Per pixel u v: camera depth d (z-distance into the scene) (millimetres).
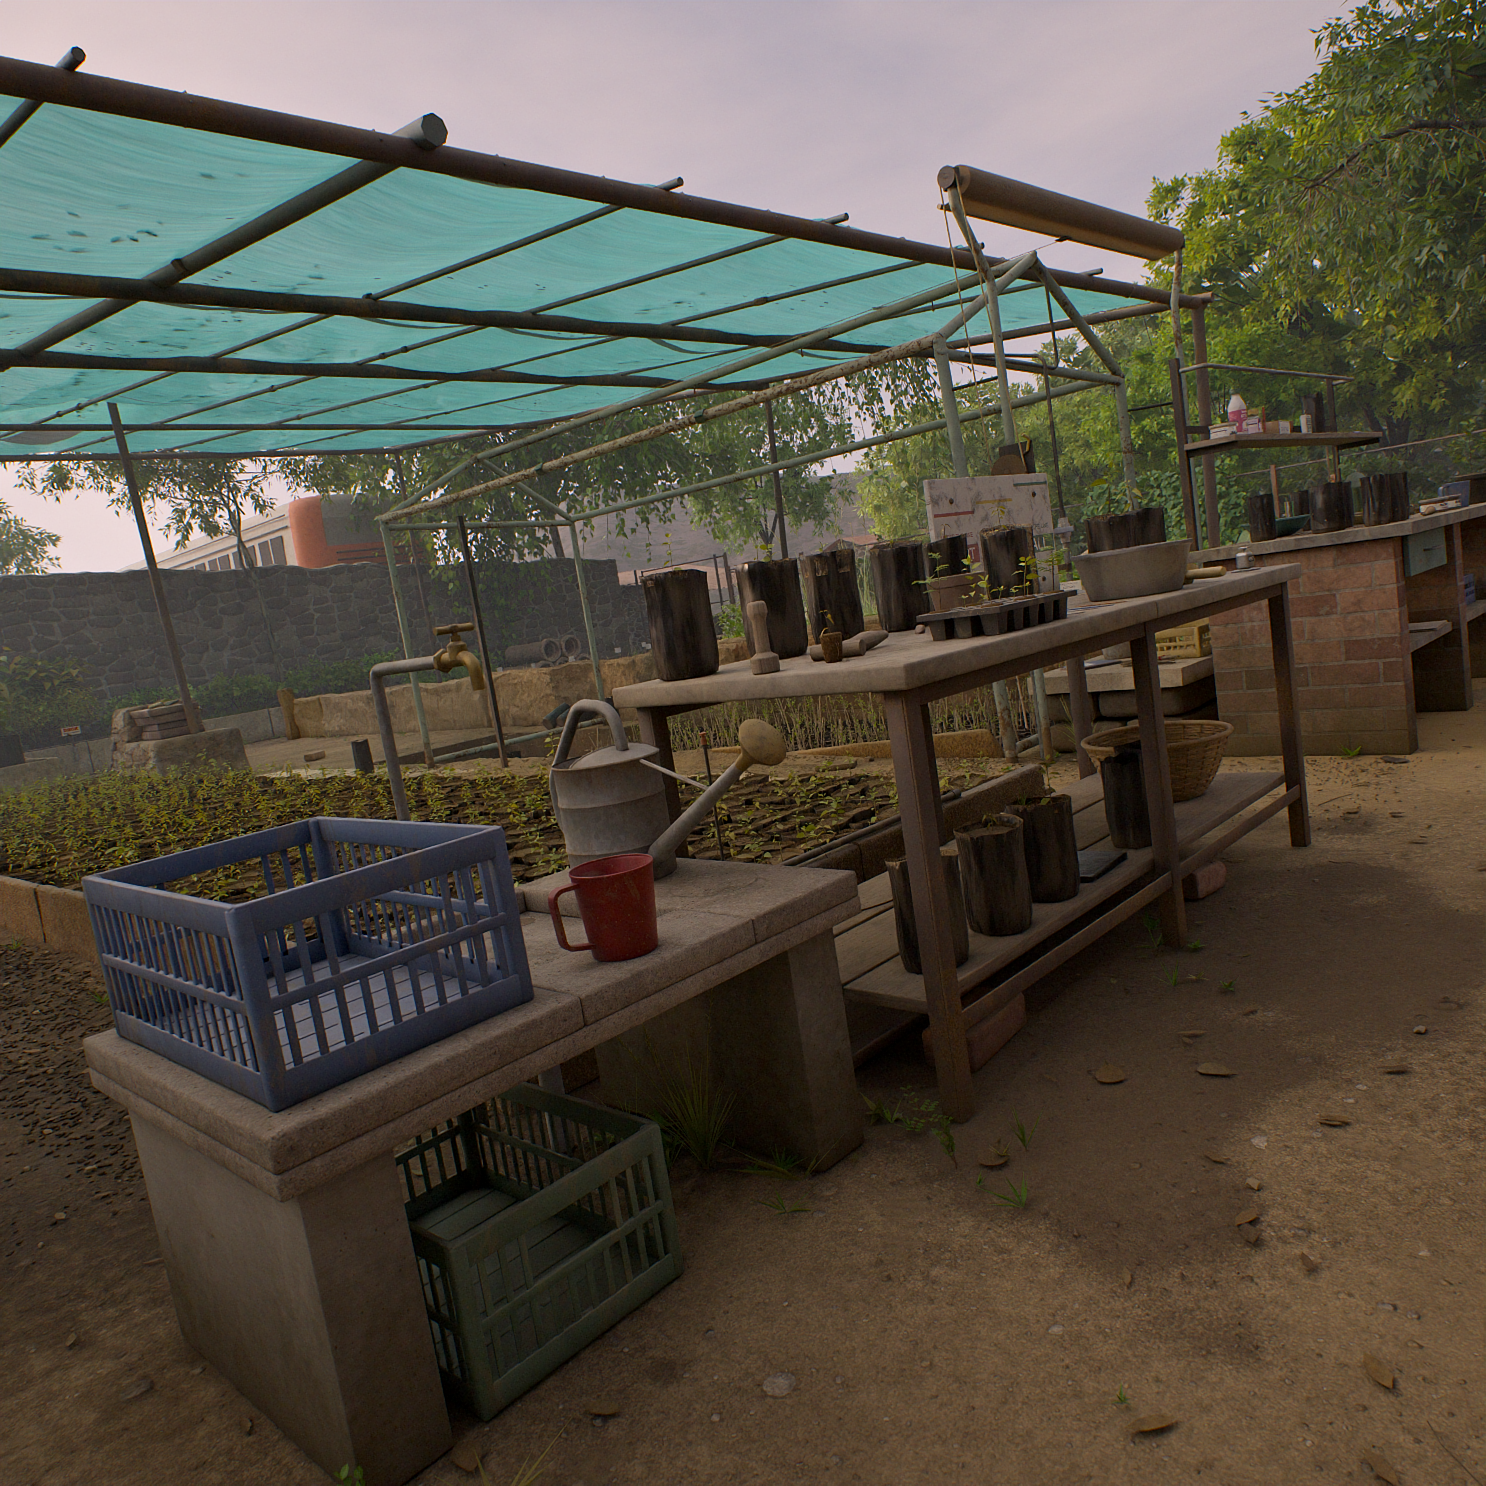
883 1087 2012
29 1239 1950
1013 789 3428
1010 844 2074
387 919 1609
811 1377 1309
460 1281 1287
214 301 4939
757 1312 1439
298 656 16384
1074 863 2252
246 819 5529
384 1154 1227
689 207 4108
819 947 1754
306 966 1182
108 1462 1351
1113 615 2188
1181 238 5807
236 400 8733
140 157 3202
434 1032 1286
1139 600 2388
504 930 1364
